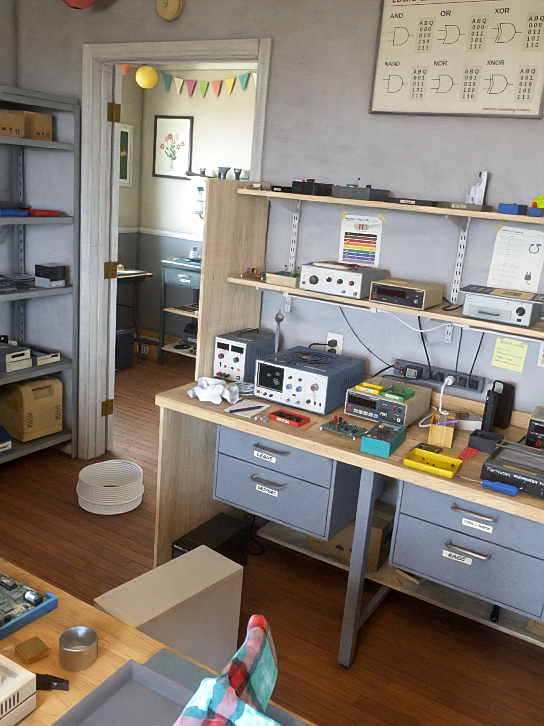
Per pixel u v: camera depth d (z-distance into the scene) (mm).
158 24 3001
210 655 2169
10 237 3681
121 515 3186
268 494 2332
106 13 3141
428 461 2072
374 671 2302
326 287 2450
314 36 2632
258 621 942
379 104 2537
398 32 2454
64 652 1121
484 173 2301
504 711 2172
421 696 2206
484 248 2438
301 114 2719
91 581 2664
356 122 2605
